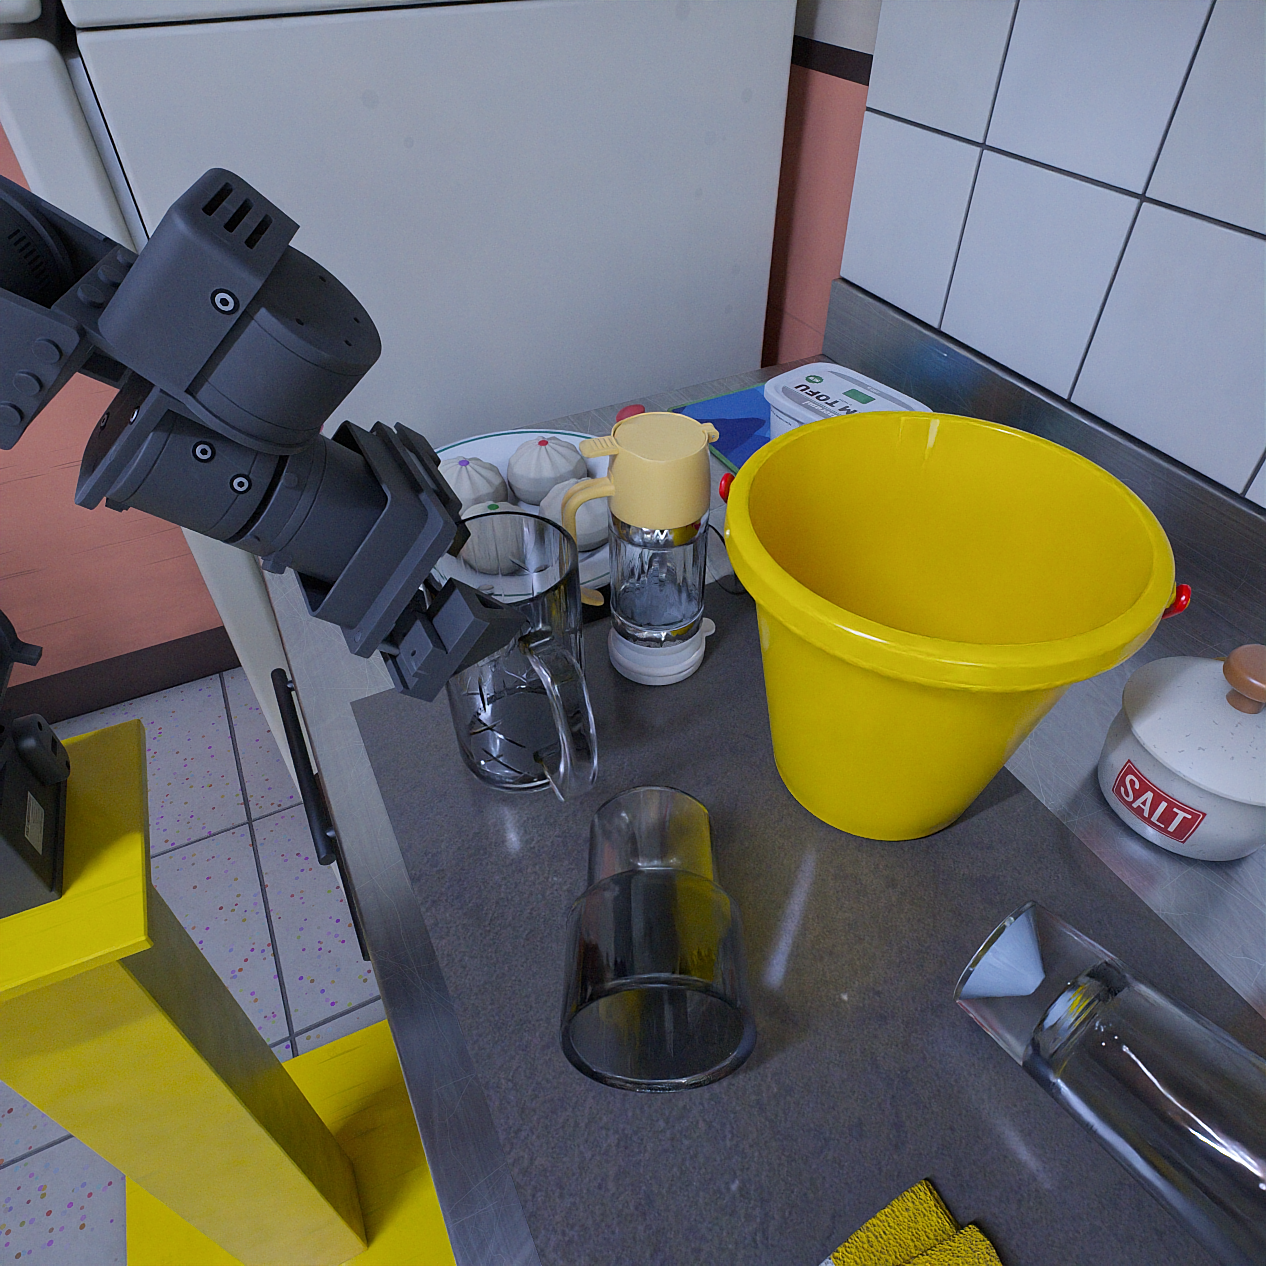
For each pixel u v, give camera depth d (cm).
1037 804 48.9
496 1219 34.6
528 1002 40.7
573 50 70.5
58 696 160.5
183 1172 71.8
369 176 69.4
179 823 146.4
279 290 28.5
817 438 45.0
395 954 42.9
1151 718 44.8
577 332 86.2
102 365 34.4
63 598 149.7
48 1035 54.2
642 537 48.2
